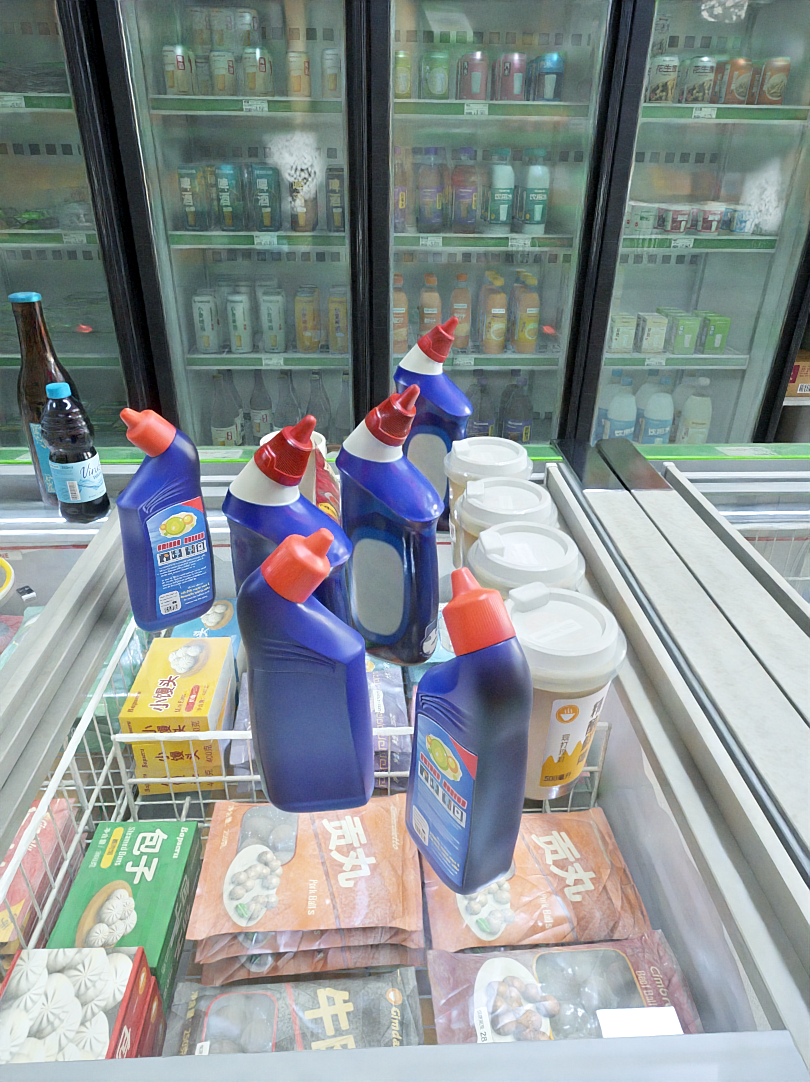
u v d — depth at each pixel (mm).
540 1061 382
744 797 499
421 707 430
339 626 463
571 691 474
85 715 727
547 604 519
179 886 660
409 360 817
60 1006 526
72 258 2388
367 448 584
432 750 430
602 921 658
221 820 725
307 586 431
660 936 614
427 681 429
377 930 649
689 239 1960
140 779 768
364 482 589
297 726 475
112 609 747
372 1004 584
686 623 688
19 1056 497
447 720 405
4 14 2046
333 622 460
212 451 1088
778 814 496
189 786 856
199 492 679
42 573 1061
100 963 554
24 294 805
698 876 611
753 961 432
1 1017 519
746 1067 380
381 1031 567
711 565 784
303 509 527
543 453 1090
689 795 541
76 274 2395
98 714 803
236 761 801
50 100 1740
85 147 1653
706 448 1126
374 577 630
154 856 686
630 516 888
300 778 499
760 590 741
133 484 652
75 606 692
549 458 1052
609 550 829
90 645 693
